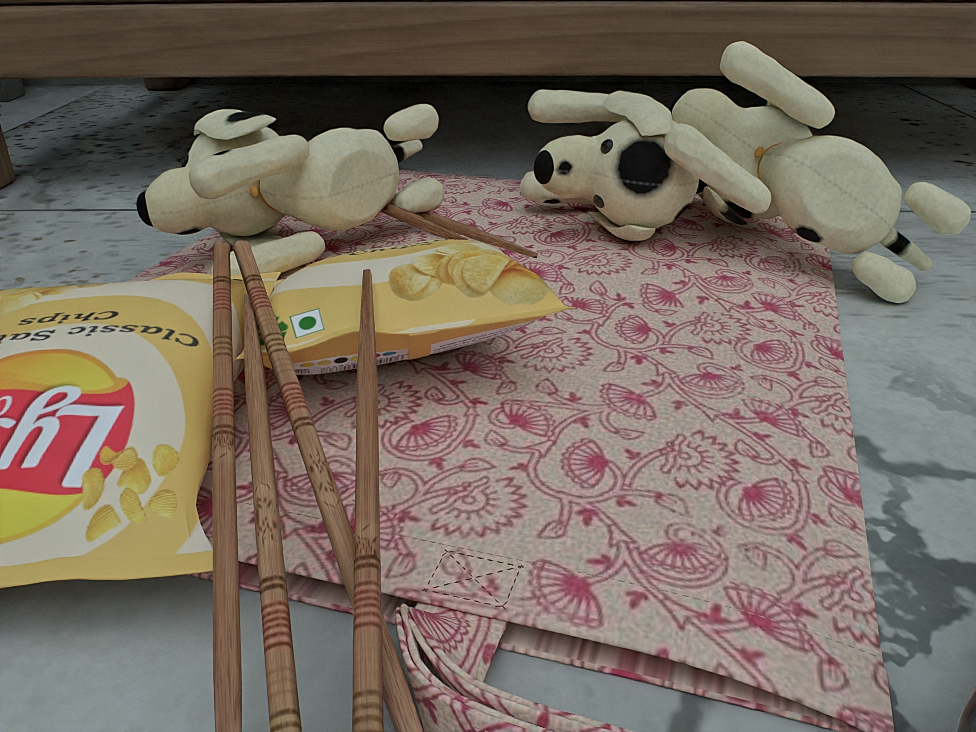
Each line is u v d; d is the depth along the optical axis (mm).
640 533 255
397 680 191
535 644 228
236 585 204
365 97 899
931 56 546
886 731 200
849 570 250
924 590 248
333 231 494
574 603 228
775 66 408
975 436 320
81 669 224
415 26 544
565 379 338
